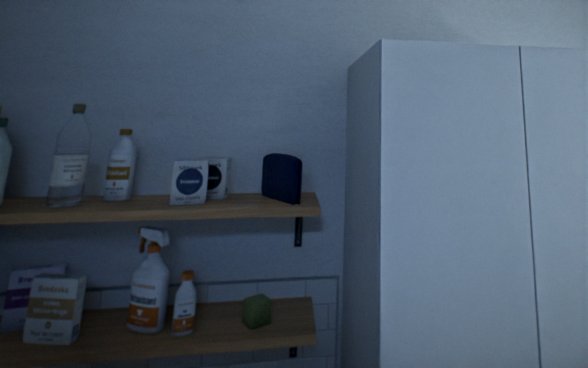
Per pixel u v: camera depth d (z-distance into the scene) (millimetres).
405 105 921
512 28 1625
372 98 1005
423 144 911
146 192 1286
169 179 1304
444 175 906
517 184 931
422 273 857
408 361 820
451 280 865
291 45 1457
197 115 1356
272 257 1313
